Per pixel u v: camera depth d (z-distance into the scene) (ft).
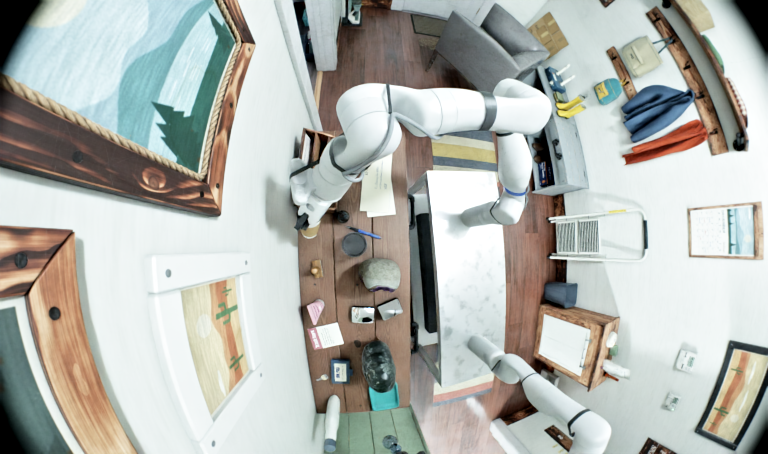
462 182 3.149
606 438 0.709
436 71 5.620
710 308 1.311
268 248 1.543
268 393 1.187
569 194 5.531
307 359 2.406
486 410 5.743
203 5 0.368
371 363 1.899
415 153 5.445
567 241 5.335
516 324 5.889
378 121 0.724
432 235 3.141
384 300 2.560
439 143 5.548
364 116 0.727
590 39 3.119
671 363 1.928
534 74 5.001
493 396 5.778
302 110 2.346
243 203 1.136
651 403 2.056
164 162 0.451
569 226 5.251
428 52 5.604
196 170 0.650
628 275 3.551
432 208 3.064
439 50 4.511
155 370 0.385
